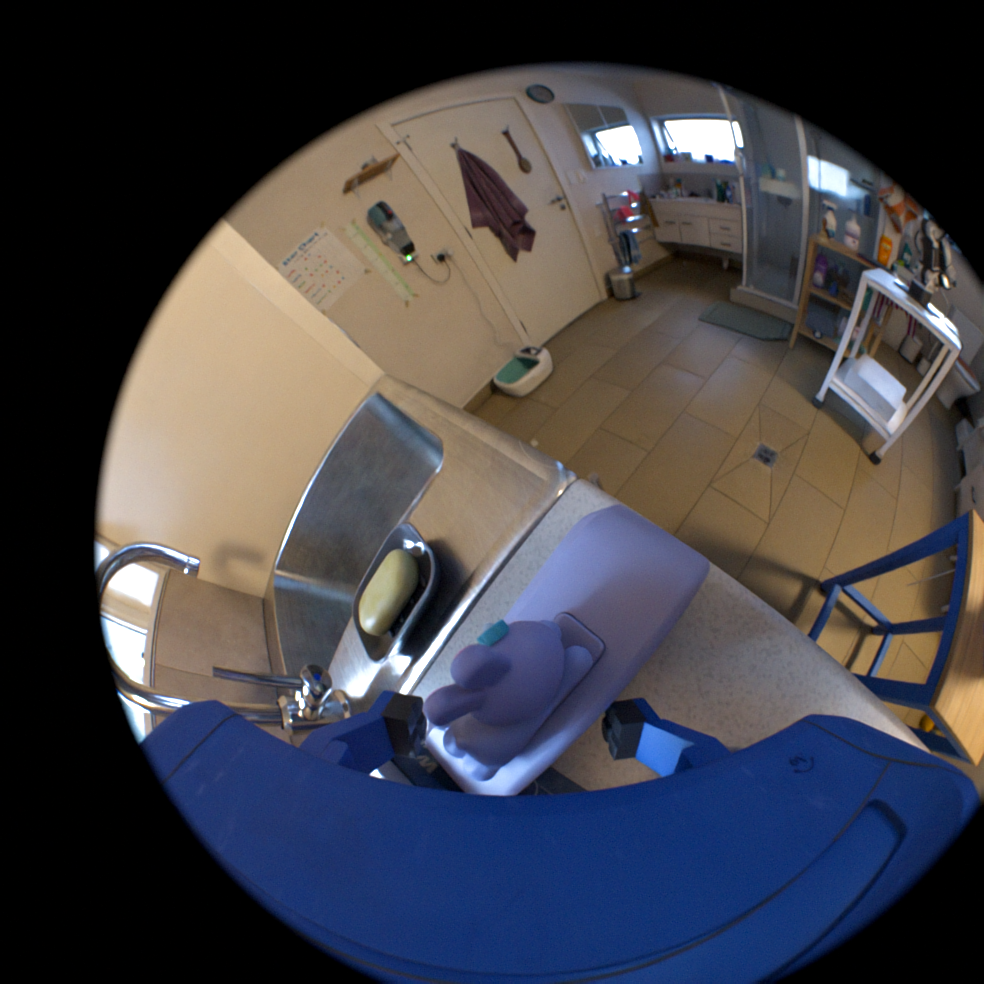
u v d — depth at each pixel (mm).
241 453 236
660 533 85
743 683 117
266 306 125
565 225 1028
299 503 390
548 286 1362
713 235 1121
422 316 994
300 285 389
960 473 487
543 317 1529
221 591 255
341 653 216
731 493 1017
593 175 717
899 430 553
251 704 94
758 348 1179
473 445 229
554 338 1695
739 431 1079
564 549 86
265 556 366
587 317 1690
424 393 298
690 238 1275
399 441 512
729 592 135
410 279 790
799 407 1010
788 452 978
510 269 1108
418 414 286
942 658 127
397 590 168
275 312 149
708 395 1181
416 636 188
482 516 200
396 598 169
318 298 512
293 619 364
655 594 72
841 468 869
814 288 656
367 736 52
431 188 404
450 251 775
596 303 1722
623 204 1038
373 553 602
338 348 304
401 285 782
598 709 68
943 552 528
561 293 1466
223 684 153
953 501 517
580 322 1686
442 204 526
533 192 711
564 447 1327
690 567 75
